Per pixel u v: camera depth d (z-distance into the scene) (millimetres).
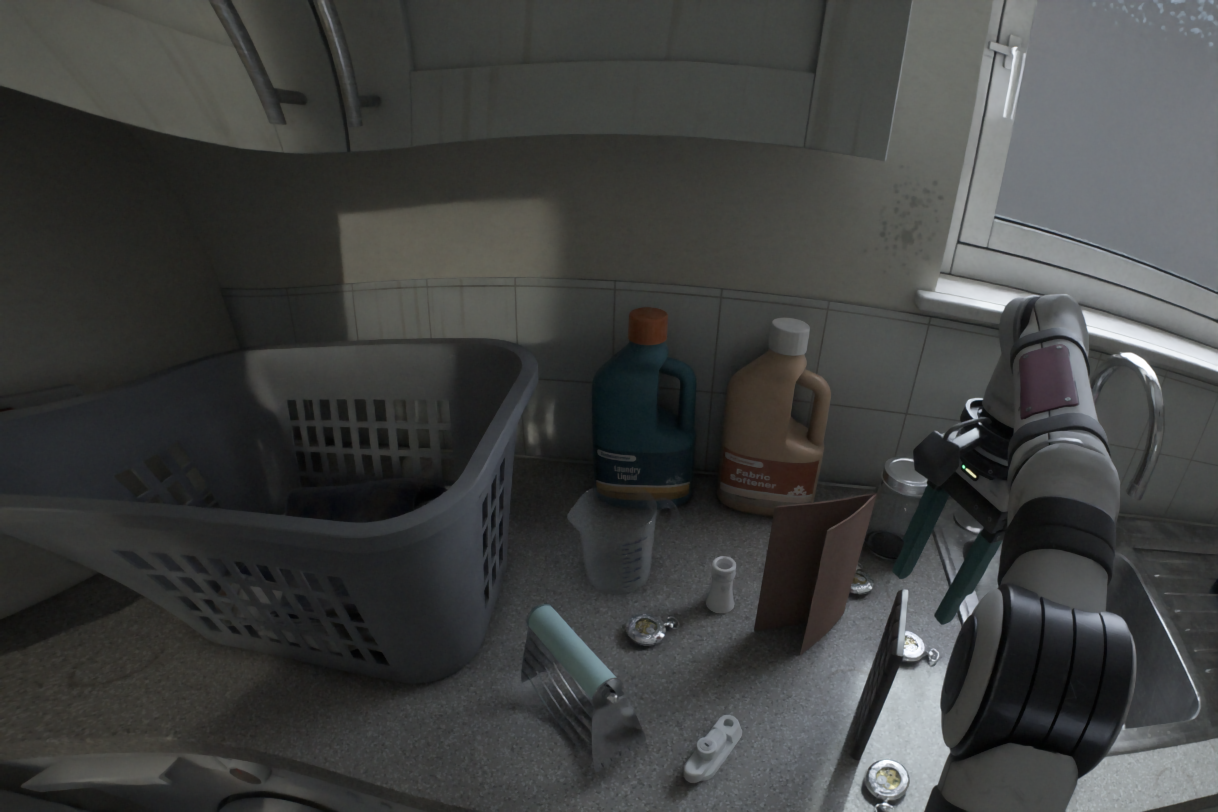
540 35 403
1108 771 660
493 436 567
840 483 1067
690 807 587
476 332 881
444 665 636
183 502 754
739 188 784
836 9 399
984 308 860
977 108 800
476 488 514
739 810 592
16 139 585
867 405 983
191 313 735
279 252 758
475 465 529
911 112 718
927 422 1003
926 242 832
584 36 409
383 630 554
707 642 763
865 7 397
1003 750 209
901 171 770
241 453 711
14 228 579
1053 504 252
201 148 666
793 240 831
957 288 913
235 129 416
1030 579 241
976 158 857
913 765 657
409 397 746
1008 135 826
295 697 572
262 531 422
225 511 423
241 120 412
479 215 777
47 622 584
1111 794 632
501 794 558
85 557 463
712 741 615
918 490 847
